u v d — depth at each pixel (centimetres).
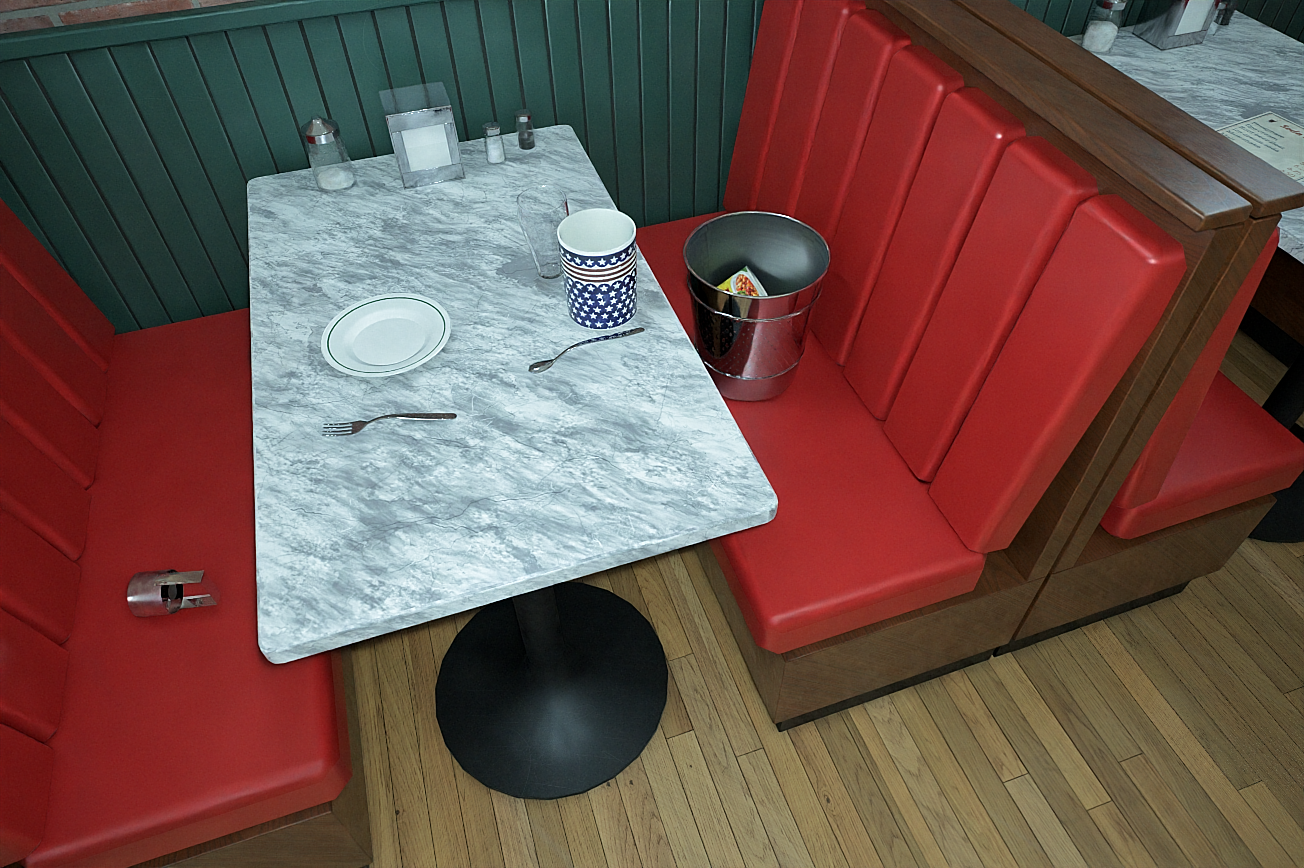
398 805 160.3
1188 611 186.3
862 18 149.7
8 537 125.7
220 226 179.1
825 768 164.1
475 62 172.9
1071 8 210.6
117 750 120.9
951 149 131.1
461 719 169.1
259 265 149.7
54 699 122.7
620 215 132.5
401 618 102.5
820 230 169.7
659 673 175.7
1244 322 247.4
